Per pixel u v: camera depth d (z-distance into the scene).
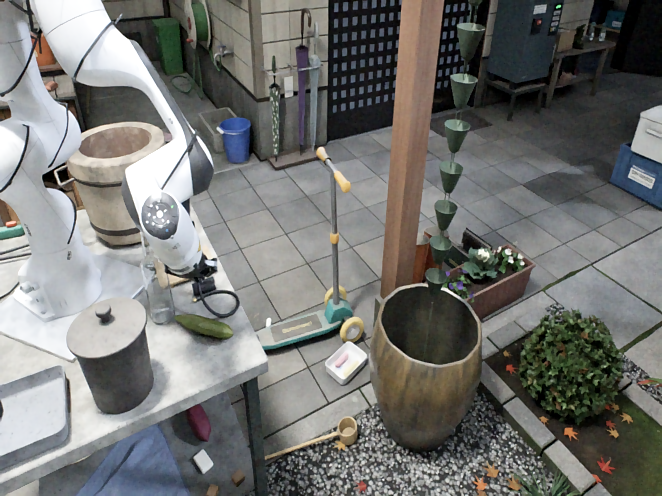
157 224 0.820
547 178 3.393
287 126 3.491
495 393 1.868
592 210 3.064
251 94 3.359
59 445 0.889
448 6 3.908
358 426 1.800
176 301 1.203
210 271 1.081
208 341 1.100
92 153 1.361
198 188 0.911
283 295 2.357
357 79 3.685
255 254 2.613
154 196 0.820
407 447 1.718
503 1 4.006
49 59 2.827
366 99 3.810
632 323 2.264
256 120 3.398
